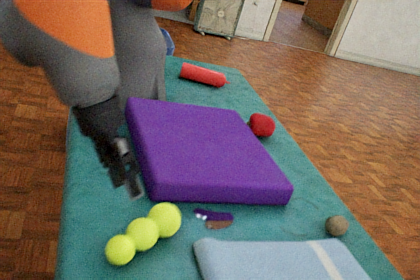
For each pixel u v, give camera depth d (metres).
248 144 1.100
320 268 0.805
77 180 0.872
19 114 2.250
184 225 0.837
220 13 4.888
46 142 2.088
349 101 4.164
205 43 4.609
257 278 0.735
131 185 0.662
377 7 5.653
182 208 0.883
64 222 0.772
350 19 5.651
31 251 1.472
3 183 1.739
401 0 5.681
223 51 4.521
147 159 0.913
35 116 2.277
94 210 0.805
